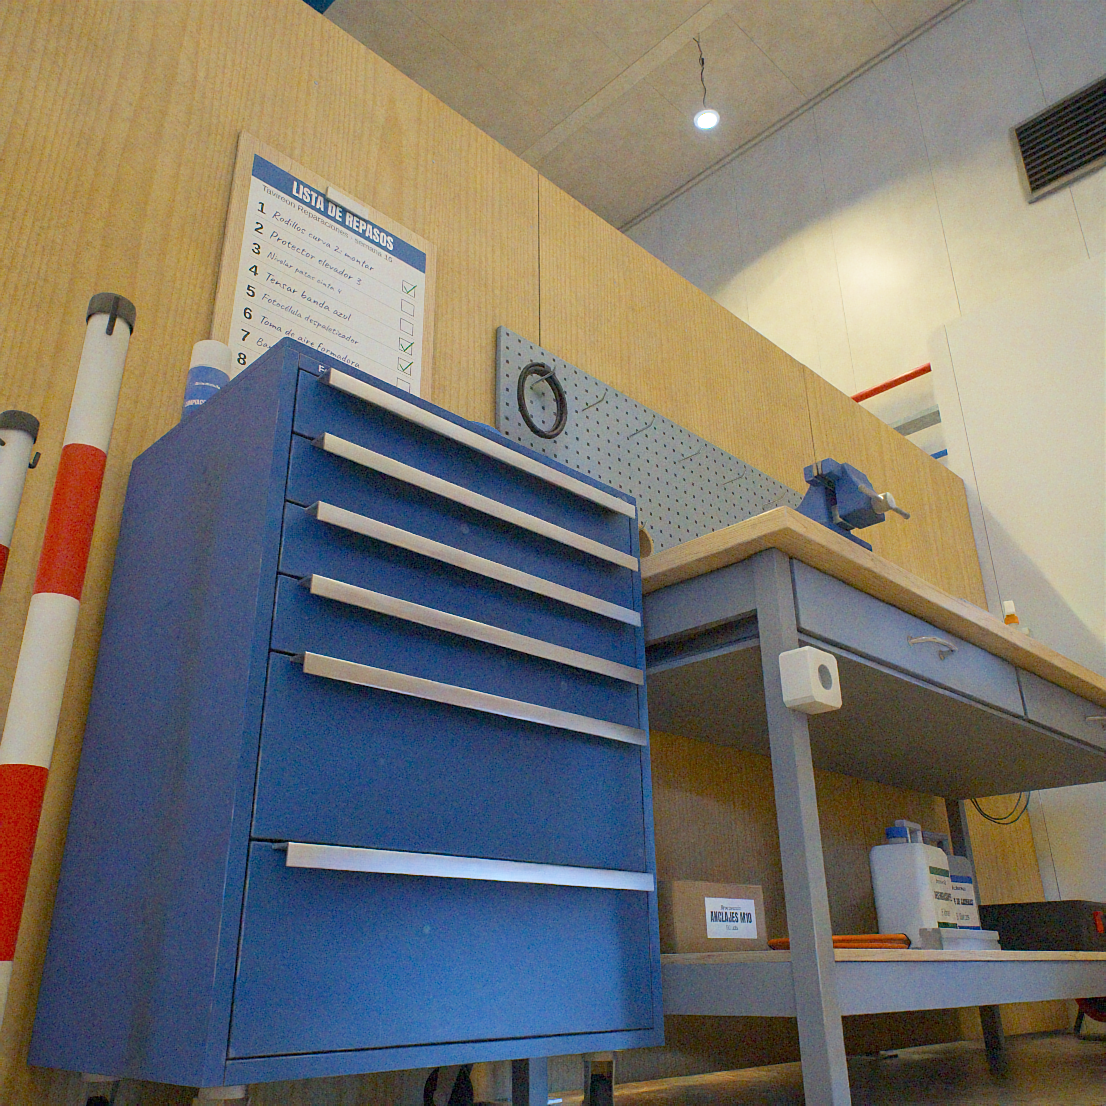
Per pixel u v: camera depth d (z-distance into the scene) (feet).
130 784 3.999
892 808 9.907
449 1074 5.038
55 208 5.252
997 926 8.089
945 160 32.674
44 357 4.972
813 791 4.745
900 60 35.202
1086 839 11.881
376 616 4.011
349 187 6.902
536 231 8.373
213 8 6.473
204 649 3.842
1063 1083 6.556
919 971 5.032
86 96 5.589
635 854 4.701
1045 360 13.862
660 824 7.309
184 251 5.760
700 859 7.523
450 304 7.309
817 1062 4.253
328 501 4.006
